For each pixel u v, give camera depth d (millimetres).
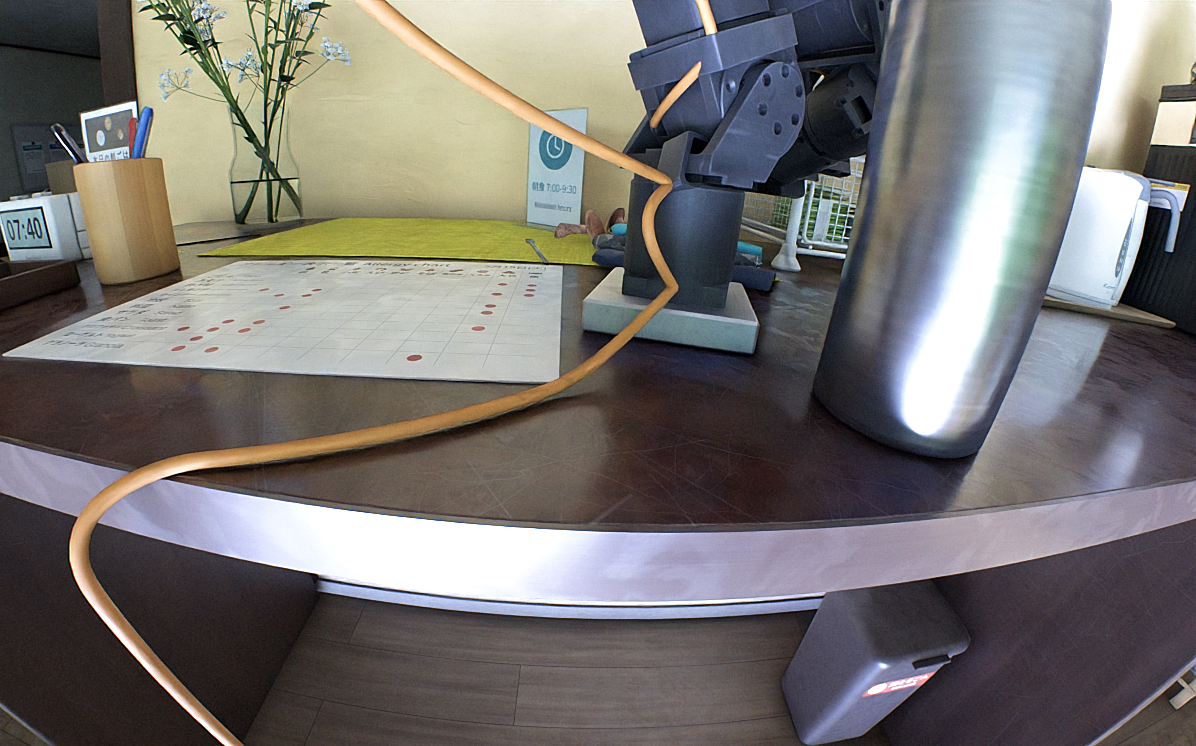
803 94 182
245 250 364
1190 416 170
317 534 96
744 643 1003
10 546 293
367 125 590
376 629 947
